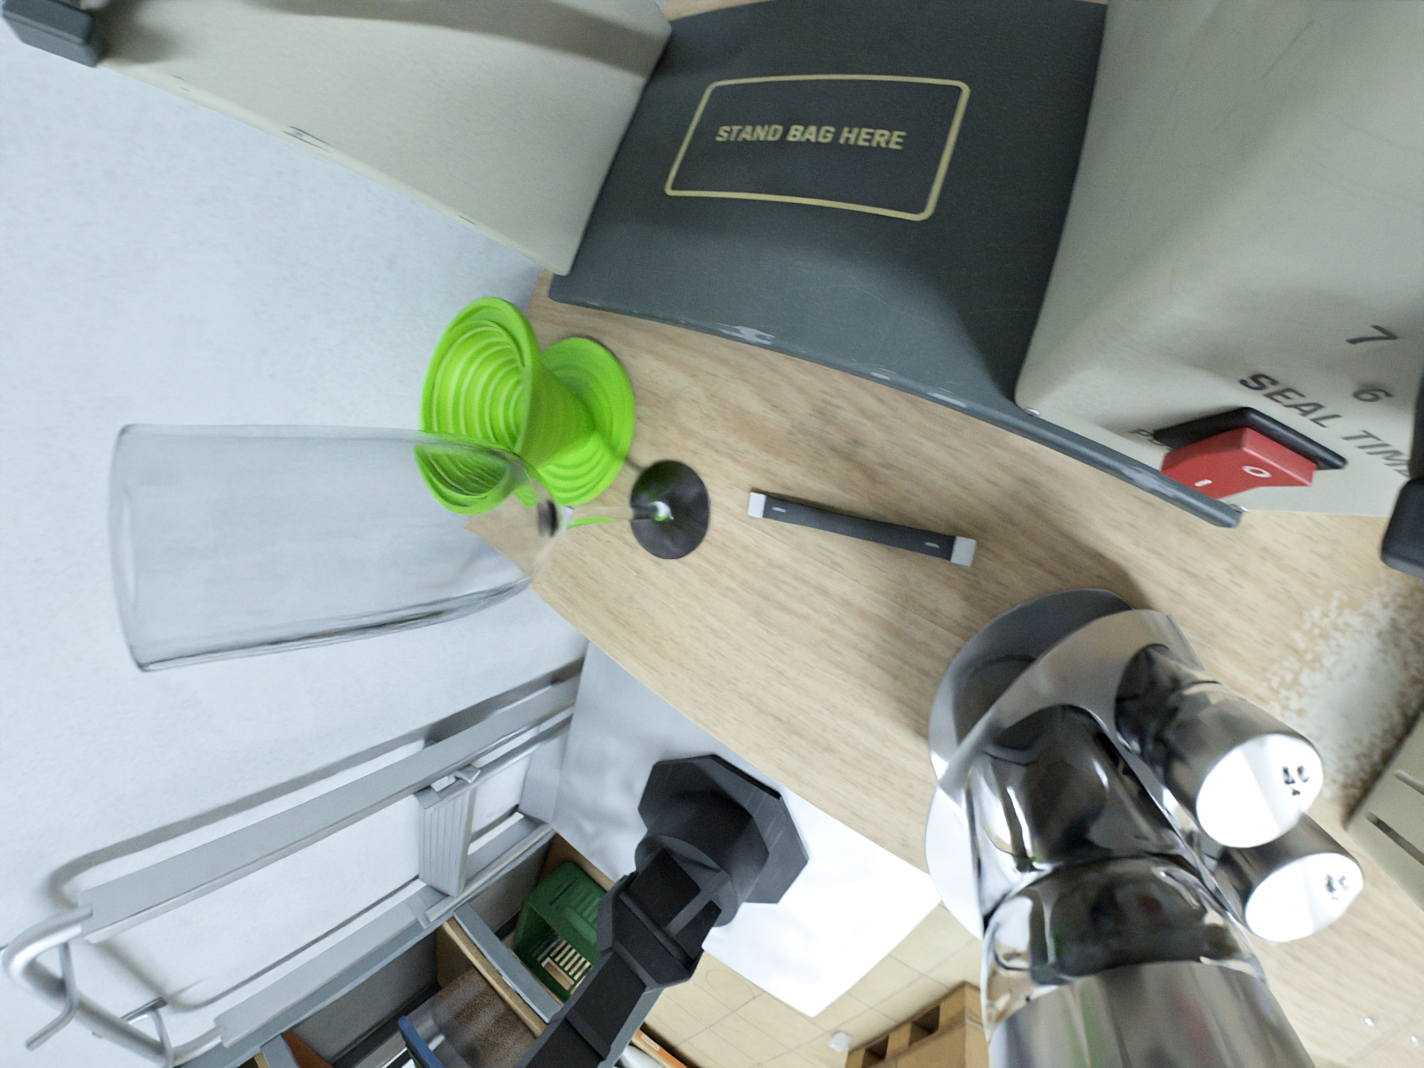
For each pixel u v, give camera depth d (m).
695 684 0.234
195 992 0.183
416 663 0.379
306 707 0.278
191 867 0.166
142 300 0.111
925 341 0.148
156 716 0.165
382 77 0.105
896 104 0.142
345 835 0.353
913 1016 0.908
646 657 0.250
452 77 0.126
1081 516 0.142
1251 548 0.105
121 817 0.140
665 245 0.203
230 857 0.193
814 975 0.351
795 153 0.167
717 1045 1.324
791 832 0.355
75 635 0.115
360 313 0.217
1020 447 0.154
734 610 0.221
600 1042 0.171
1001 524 0.159
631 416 0.244
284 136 0.092
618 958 0.233
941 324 0.145
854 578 0.191
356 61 0.095
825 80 0.156
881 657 0.185
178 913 0.177
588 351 0.254
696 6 0.215
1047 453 0.148
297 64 0.080
